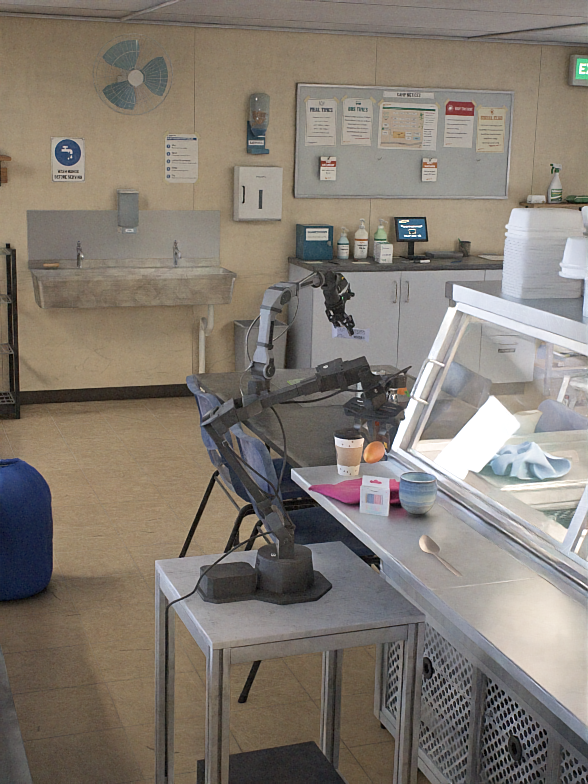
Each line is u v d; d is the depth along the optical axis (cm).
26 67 701.1
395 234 801.0
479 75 795.7
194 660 401.4
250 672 372.6
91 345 749.8
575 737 240.1
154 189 741.3
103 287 704.5
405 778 265.4
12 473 440.1
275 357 761.4
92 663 397.3
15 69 699.4
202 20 709.7
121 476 602.3
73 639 415.0
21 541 438.7
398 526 271.2
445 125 794.2
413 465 311.7
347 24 708.8
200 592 264.2
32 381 742.6
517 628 218.3
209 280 724.4
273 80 750.9
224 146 749.8
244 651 244.5
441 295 767.6
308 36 752.1
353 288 746.5
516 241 292.6
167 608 260.6
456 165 803.3
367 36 764.6
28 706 367.7
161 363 767.3
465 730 308.9
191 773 332.8
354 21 685.6
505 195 819.6
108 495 571.8
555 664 204.2
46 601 446.4
